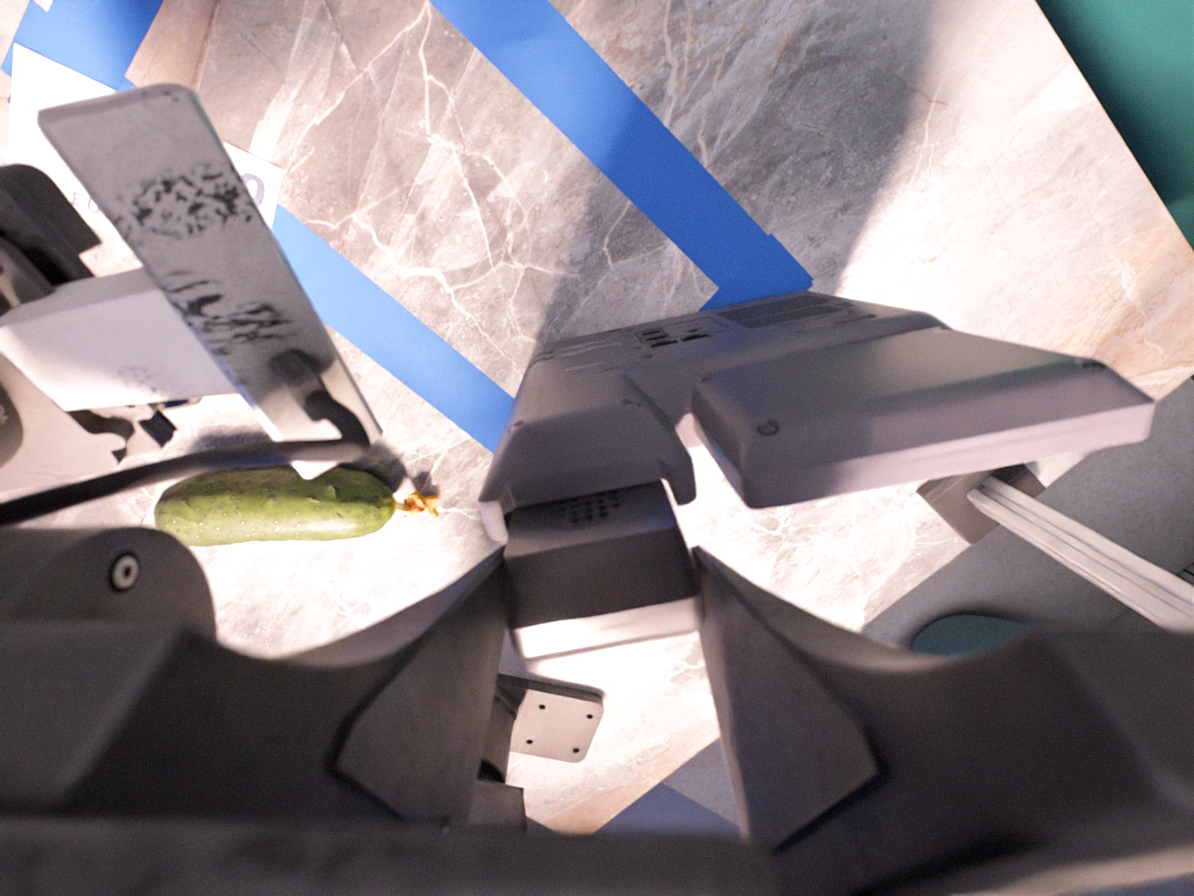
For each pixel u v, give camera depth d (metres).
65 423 0.134
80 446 0.139
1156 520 0.488
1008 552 0.498
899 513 0.359
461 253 0.290
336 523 0.301
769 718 0.086
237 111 0.263
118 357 0.115
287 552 0.358
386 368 0.313
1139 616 0.528
